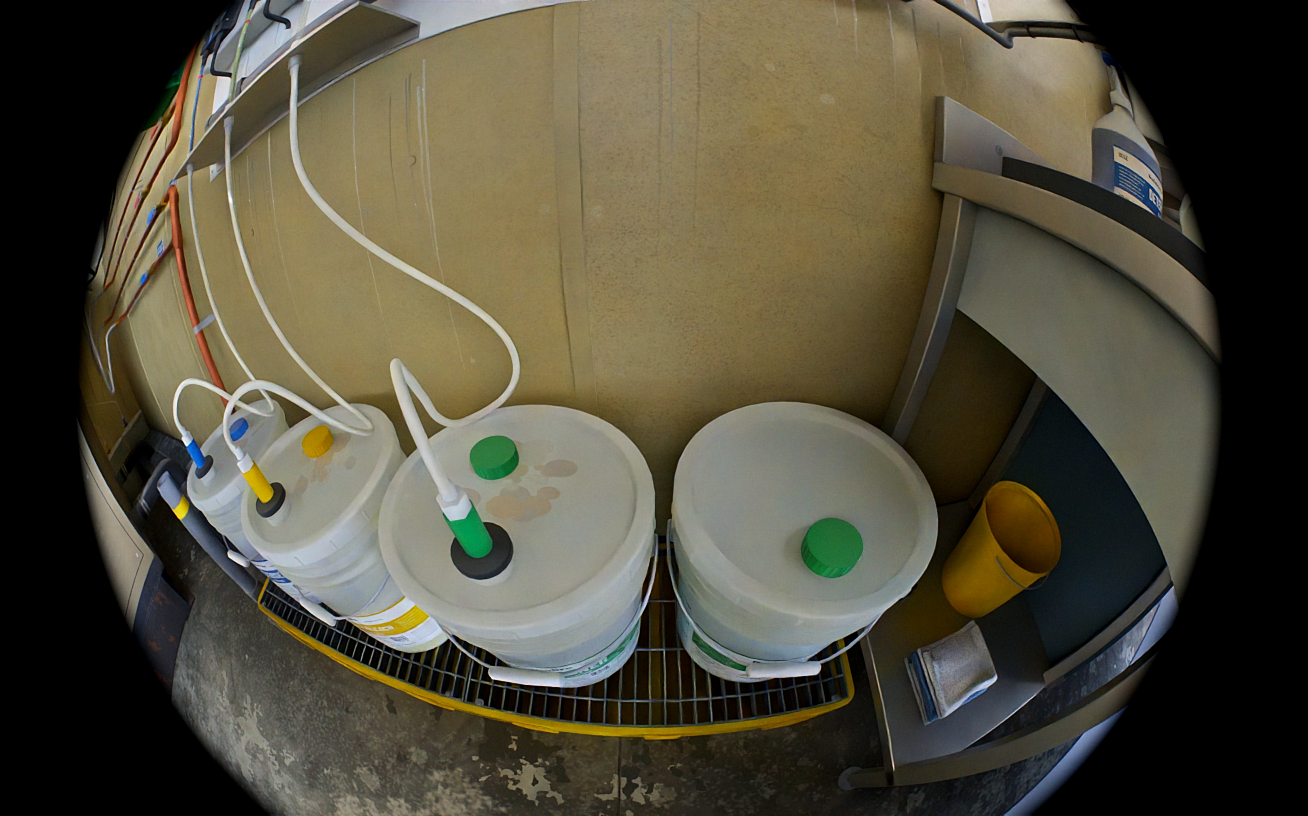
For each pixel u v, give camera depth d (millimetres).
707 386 522
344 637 457
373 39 199
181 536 499
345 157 310
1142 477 81
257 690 280
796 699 435
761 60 280
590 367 501
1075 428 375
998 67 194
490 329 470
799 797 334
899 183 348
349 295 427
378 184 342
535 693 464
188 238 277
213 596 419
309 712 330
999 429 588
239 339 447
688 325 470
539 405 488
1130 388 107
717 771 417
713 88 305
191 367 474
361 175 330
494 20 239
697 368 506
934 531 299
